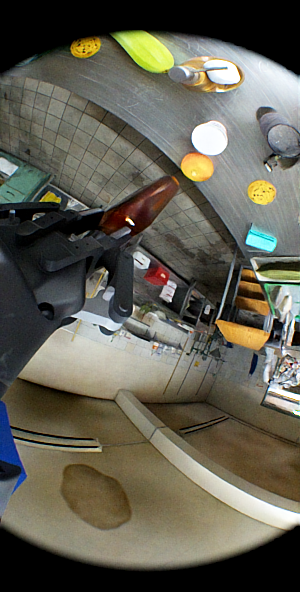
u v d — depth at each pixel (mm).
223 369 5184
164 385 3735
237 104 129
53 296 69
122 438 1781
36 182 1382
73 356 2462
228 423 3354
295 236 383
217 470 1125
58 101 482
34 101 405
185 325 3187
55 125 752
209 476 1061
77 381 2510
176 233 1995
